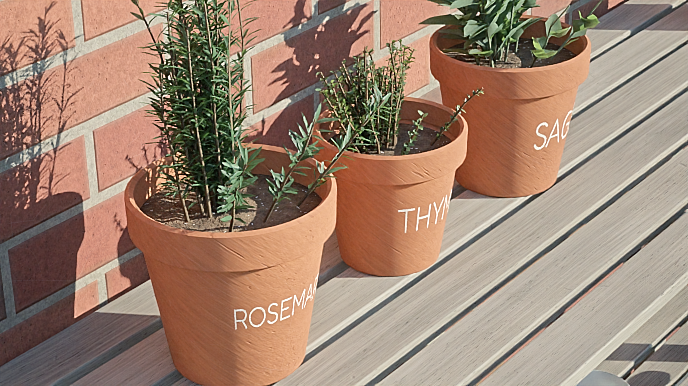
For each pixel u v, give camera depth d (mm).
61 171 1420
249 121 1625
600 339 1423
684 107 1894
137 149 1495
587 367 1392
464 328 1443
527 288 1508
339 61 1728
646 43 2088
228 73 1290
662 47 2074
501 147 1644
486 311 1470
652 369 2330
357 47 1750
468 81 1607
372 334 1436
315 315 1468
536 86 1596
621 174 1730
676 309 2485
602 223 1626
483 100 1618
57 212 1429
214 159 1326
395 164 1449
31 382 1373
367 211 1490
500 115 1622
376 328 1446
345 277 1532
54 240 1435
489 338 1427
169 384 1386
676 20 2165
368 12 1749
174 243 1269
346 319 1462
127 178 1495
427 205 1494
